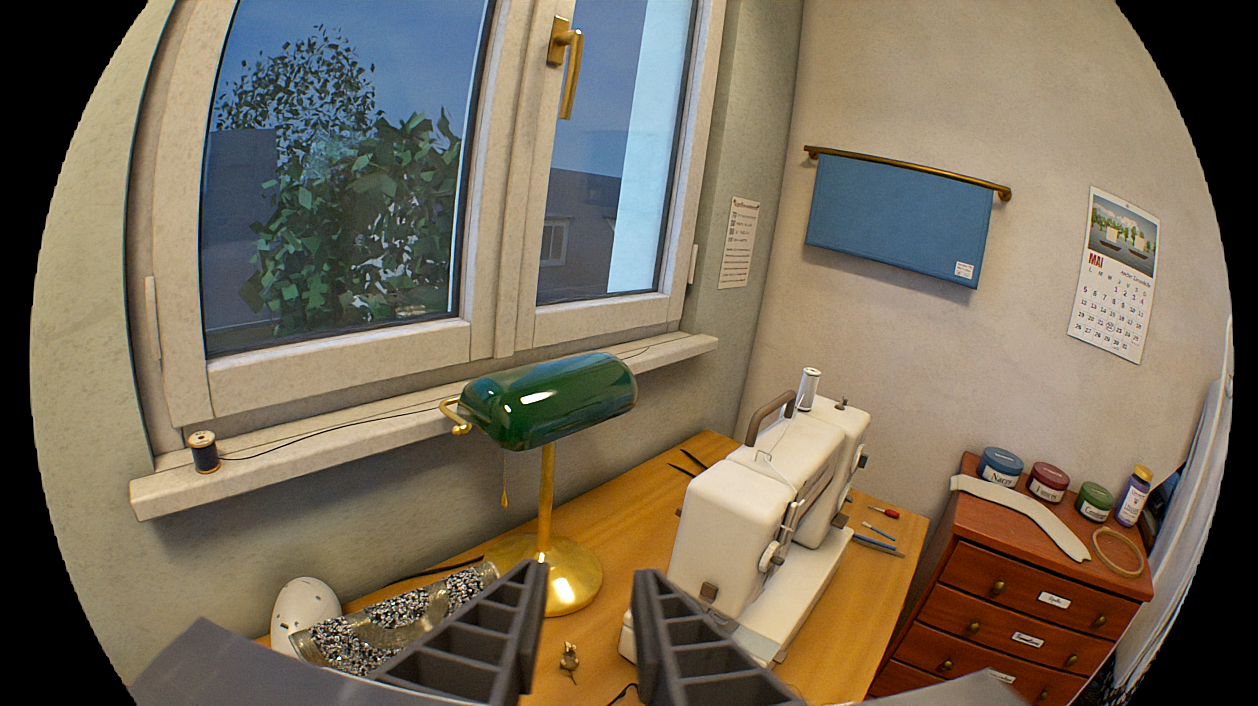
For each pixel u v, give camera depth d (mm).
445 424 594
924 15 900
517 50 558
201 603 386
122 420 293
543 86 612
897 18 947
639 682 75
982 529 725
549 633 600
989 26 798
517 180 625
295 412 502
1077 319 833
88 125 156
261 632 463
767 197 1206
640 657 77
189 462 370
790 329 1319
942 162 985
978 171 933
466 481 708
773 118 1119
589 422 592
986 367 1006
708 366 1210
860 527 914
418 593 457
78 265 214
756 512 438
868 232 1086
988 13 785
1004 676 678
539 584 90
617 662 568
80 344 234
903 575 769
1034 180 846
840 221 1125
